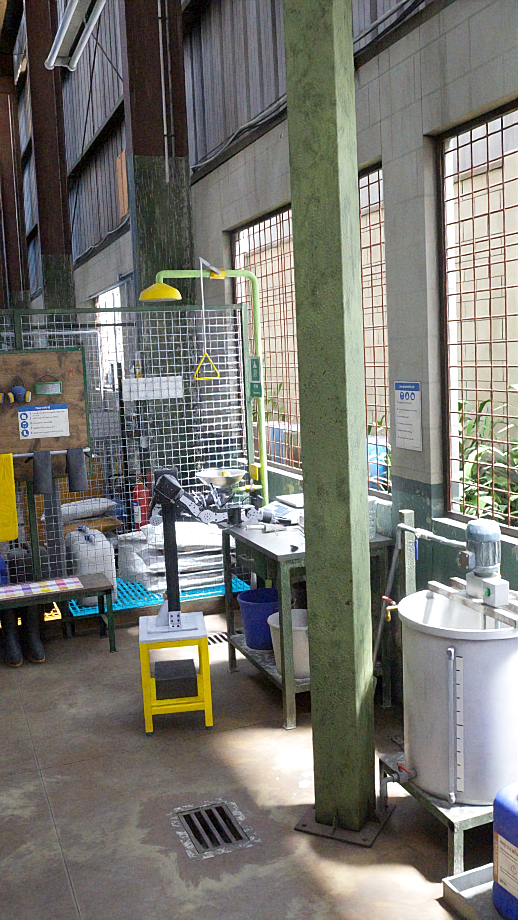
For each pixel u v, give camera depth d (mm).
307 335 2829
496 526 2854
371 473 8070
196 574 5705
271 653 4336
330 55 2661
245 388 5576
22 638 5240
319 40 2671
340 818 3019
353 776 2971
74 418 5154
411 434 3763
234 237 5927
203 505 4199
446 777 2774
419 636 2790
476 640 2674
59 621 5191
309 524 2920
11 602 4771
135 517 6697
